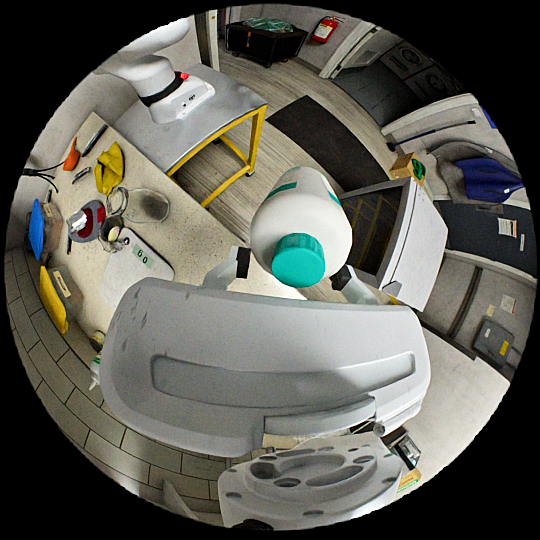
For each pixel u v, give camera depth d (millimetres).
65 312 172
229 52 616
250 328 68
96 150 185
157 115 253
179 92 211
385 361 68
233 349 60
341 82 917
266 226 102
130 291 61
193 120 316
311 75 872
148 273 286
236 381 53
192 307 67
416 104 1022
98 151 189
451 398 361
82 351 232
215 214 1137
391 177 1280
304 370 59
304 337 70
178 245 303
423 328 1048
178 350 53
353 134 1116
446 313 1234
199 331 61
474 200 629
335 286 128
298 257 90
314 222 93
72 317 223
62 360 129
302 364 60
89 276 267
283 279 104
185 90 217
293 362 61
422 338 78
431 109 386
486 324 539
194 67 226
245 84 852
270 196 109
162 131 305
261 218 101
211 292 76
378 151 1194
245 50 525
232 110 327
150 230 284
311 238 95
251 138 576
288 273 100
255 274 342
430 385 627
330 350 67
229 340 62
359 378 60
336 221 92
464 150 396
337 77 881
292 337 69
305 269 95
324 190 109
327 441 74
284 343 66
